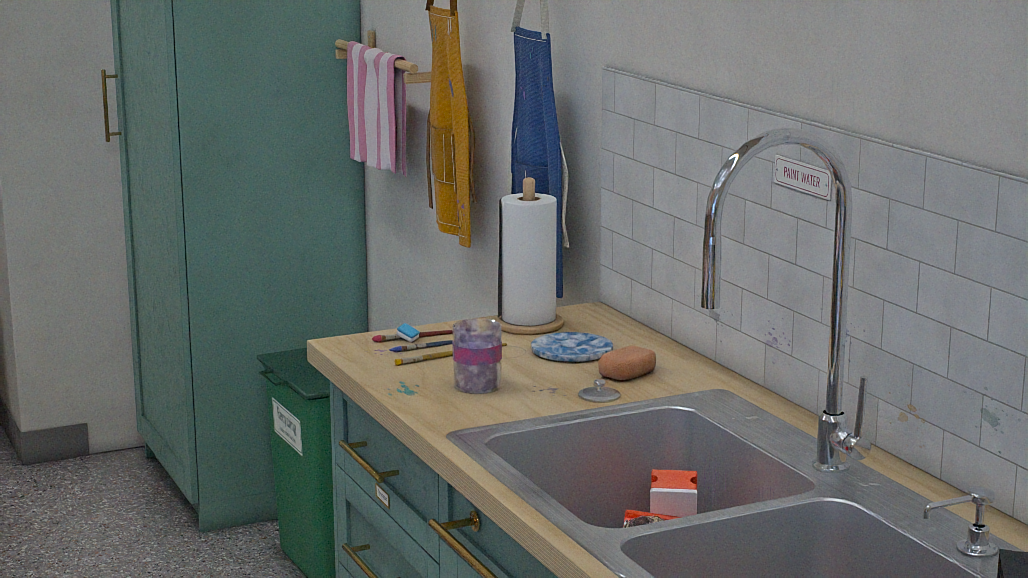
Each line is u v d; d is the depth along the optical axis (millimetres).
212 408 4430
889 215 2443
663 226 3041
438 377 2853
